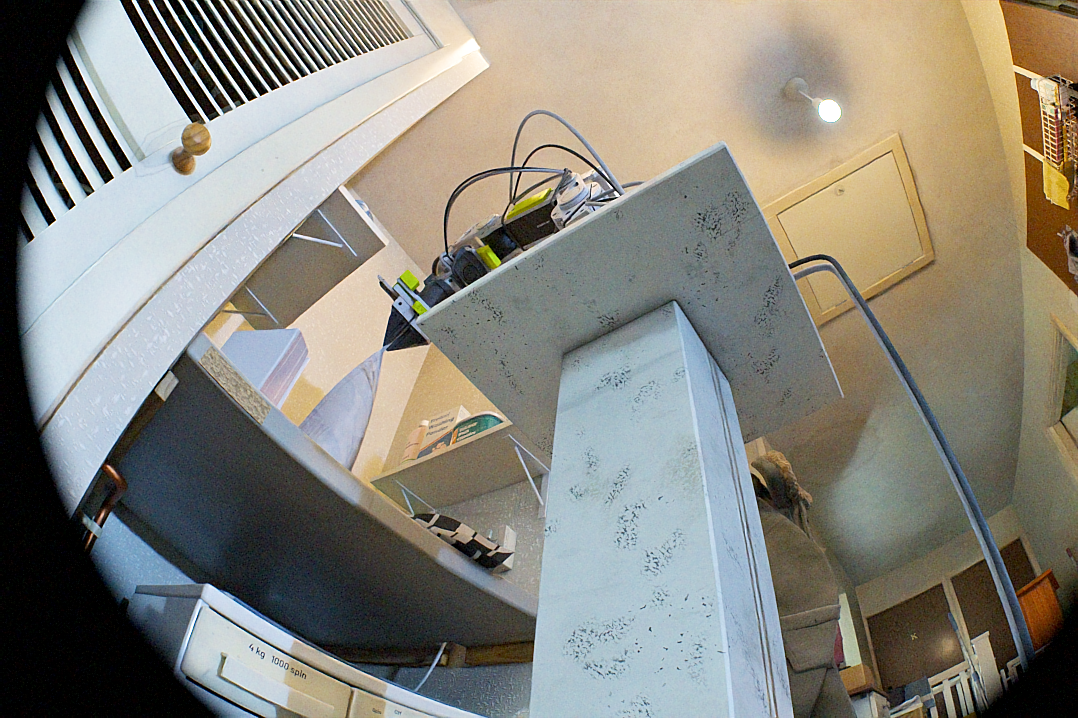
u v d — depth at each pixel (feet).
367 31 3.177
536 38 5.330
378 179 6.193
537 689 0.616
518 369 1.390
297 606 2.329
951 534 11.212
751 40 5.269
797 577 3.503
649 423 0.985
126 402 0.938
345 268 2.790
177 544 2.172
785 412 1.470
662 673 0.556
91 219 0.977
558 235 1.200
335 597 2.112
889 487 9.530
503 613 1.987
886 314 7.137
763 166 6.046
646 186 1.128
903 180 5.989
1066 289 5.229
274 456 1.453
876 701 3.357
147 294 1.082
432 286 2.833
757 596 0.753
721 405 1.177
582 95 5.669
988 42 4.631
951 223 6.317
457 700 2.079
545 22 5.235
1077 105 3.100
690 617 0.613
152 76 1.340
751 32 5.221
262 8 2.153
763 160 6.007
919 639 9.731
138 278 1.064
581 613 0.710
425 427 4.099
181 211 1.302
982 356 7.624
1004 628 8.081
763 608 0.749
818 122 5.722
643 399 1.049
